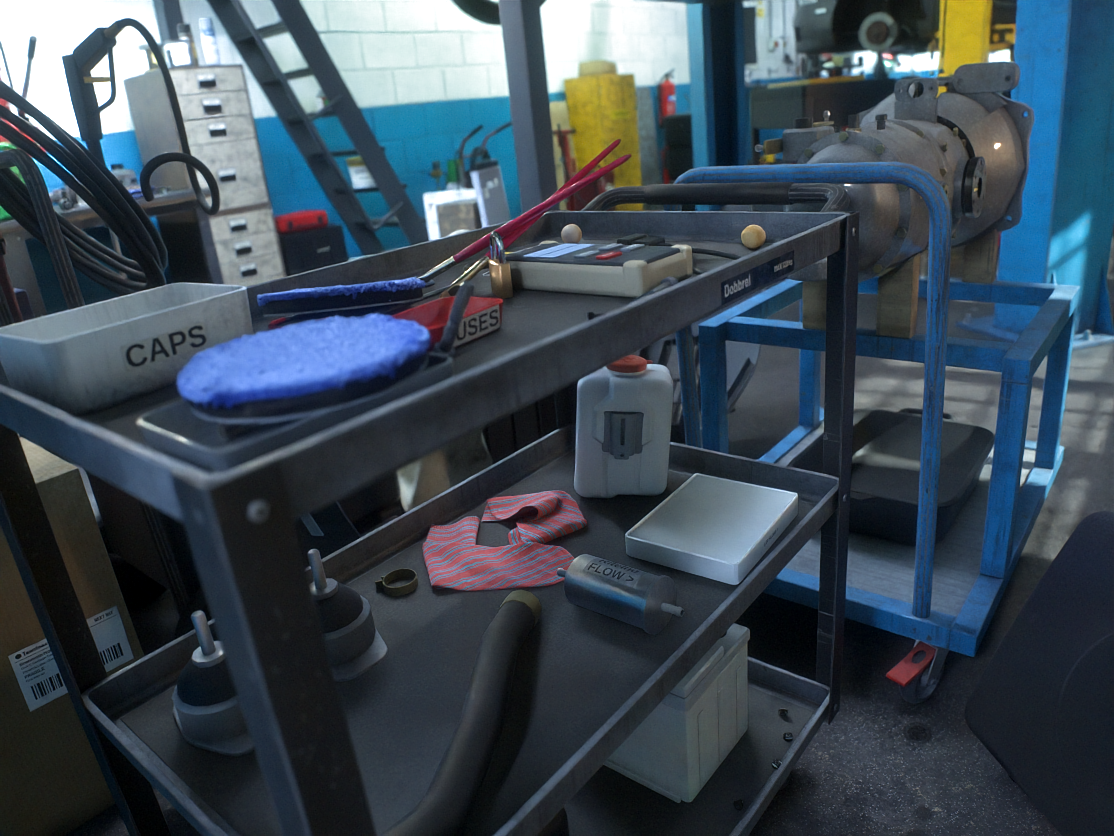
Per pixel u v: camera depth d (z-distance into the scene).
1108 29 2.546
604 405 1.012
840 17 7.273
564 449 1.254
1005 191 1.492
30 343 0.548
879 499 1.431
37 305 2.991
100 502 1.604
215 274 3.539
